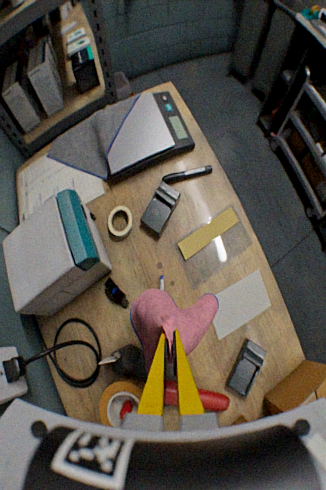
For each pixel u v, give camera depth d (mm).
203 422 67
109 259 444
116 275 437
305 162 1366
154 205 463
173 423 369
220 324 427
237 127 1631
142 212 476
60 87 582
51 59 500
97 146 497
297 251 1400
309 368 367
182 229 472
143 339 222
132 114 498
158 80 1717
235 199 501
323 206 1345
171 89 582
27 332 347
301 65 961
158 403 79
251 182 1504
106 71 532
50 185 476
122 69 1569
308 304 1308
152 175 500
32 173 482
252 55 1447
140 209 477
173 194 465
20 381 233
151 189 491
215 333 423
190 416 70
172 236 467
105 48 465
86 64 521
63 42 705
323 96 1006
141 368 390
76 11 808
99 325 408
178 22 1414
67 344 285
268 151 1598
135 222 469
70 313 407
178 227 473
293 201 1500
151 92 524
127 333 410
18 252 293
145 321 192
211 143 1563
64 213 322
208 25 1552
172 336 138
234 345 419
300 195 1522
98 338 401
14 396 205
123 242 455
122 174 467
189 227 475
